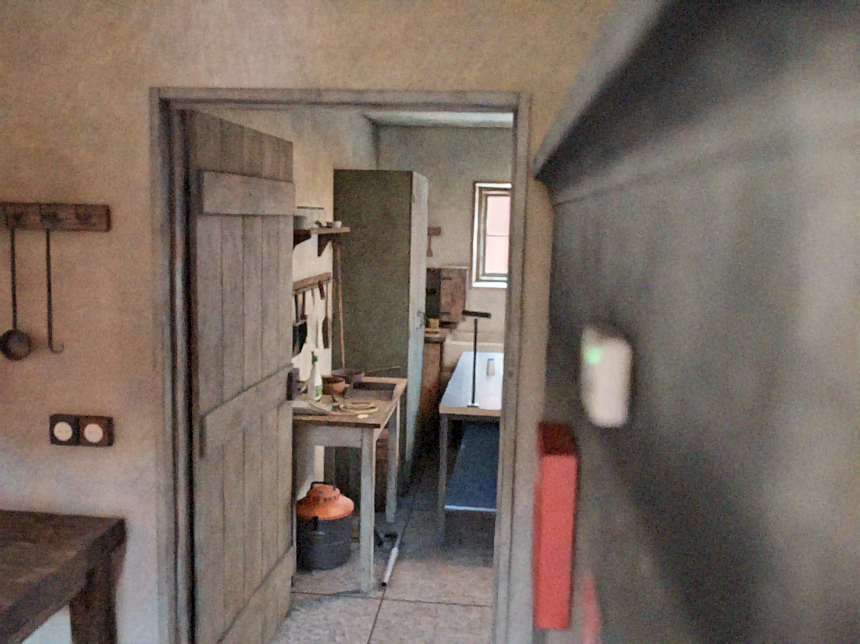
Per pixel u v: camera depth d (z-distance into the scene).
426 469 5.424
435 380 5.863
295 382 3.221
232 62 2.062
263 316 2.908
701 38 0.415
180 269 2.228
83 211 2.128
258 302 2.847
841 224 0.338
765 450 0.380
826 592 0.359
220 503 2.572
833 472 0.352
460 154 6.161
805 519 0.357
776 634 0.369
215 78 2.072
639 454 0.696
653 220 0.678
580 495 1.146
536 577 1.190
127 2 2.068
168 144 2.148
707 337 0.492
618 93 0.639
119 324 2.186
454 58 2.008
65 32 2.093
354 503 4.749
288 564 3.316
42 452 2.258
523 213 2.031
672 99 0.534
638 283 0.740
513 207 2.092
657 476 0.620
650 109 0.604
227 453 2.613
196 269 2.310
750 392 0.406
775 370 0.370
